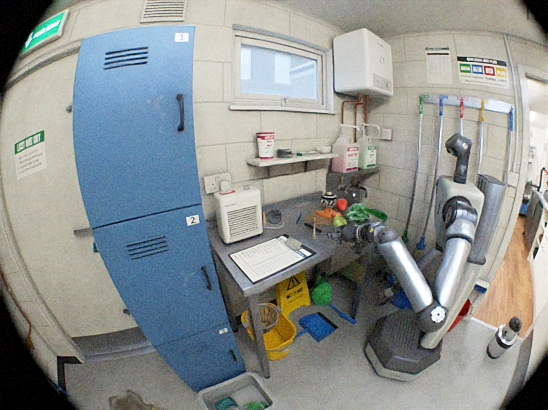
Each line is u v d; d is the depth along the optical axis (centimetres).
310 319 147.2
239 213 92.6
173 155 53.1
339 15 110.5
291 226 112.6
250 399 81.2
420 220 148.2
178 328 64.8
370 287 178.1
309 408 75.8
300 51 125.1
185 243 61.2
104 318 82.2
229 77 96.9
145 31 36.5
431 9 71.6
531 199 183.7
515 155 73.9
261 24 96.5
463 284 66.6
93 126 36.4
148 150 48.4
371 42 109.0
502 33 48.3
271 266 78.2
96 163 39.5
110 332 84.7
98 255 79.5
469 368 66.8
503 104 72.9
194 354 71.6
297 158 116.3
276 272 74.8
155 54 41.2
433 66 109.4
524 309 80.0
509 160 75.8
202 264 66.5
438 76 109.1
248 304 74.2
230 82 98.1
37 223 49.6
